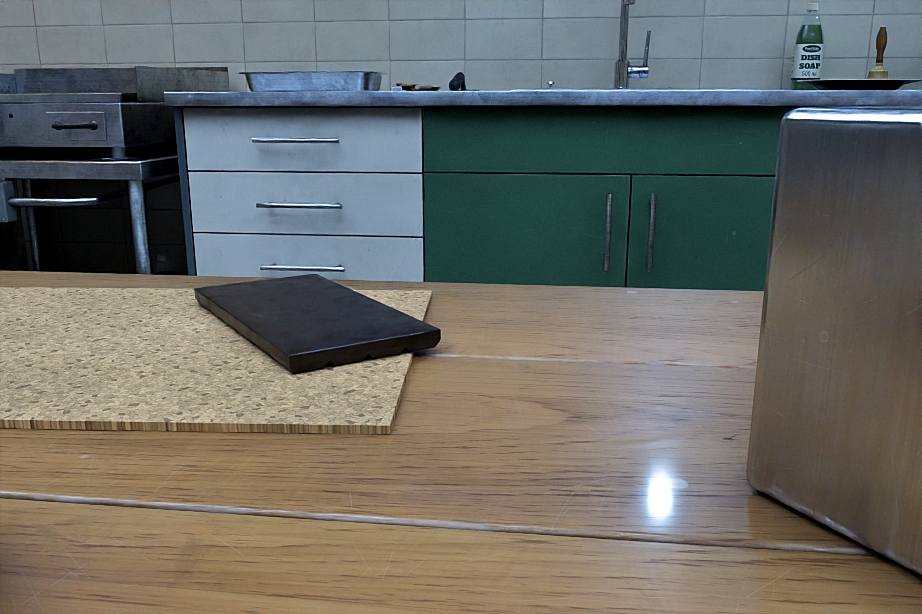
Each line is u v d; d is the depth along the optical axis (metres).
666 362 0.441
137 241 1.894
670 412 0.371
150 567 0.249
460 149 1.810
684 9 2.231
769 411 0.281
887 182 0.233
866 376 0.246
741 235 1.778
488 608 0.229
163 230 2.597
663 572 0.246
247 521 0.276
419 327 0.452
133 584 0.241
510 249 1.853
